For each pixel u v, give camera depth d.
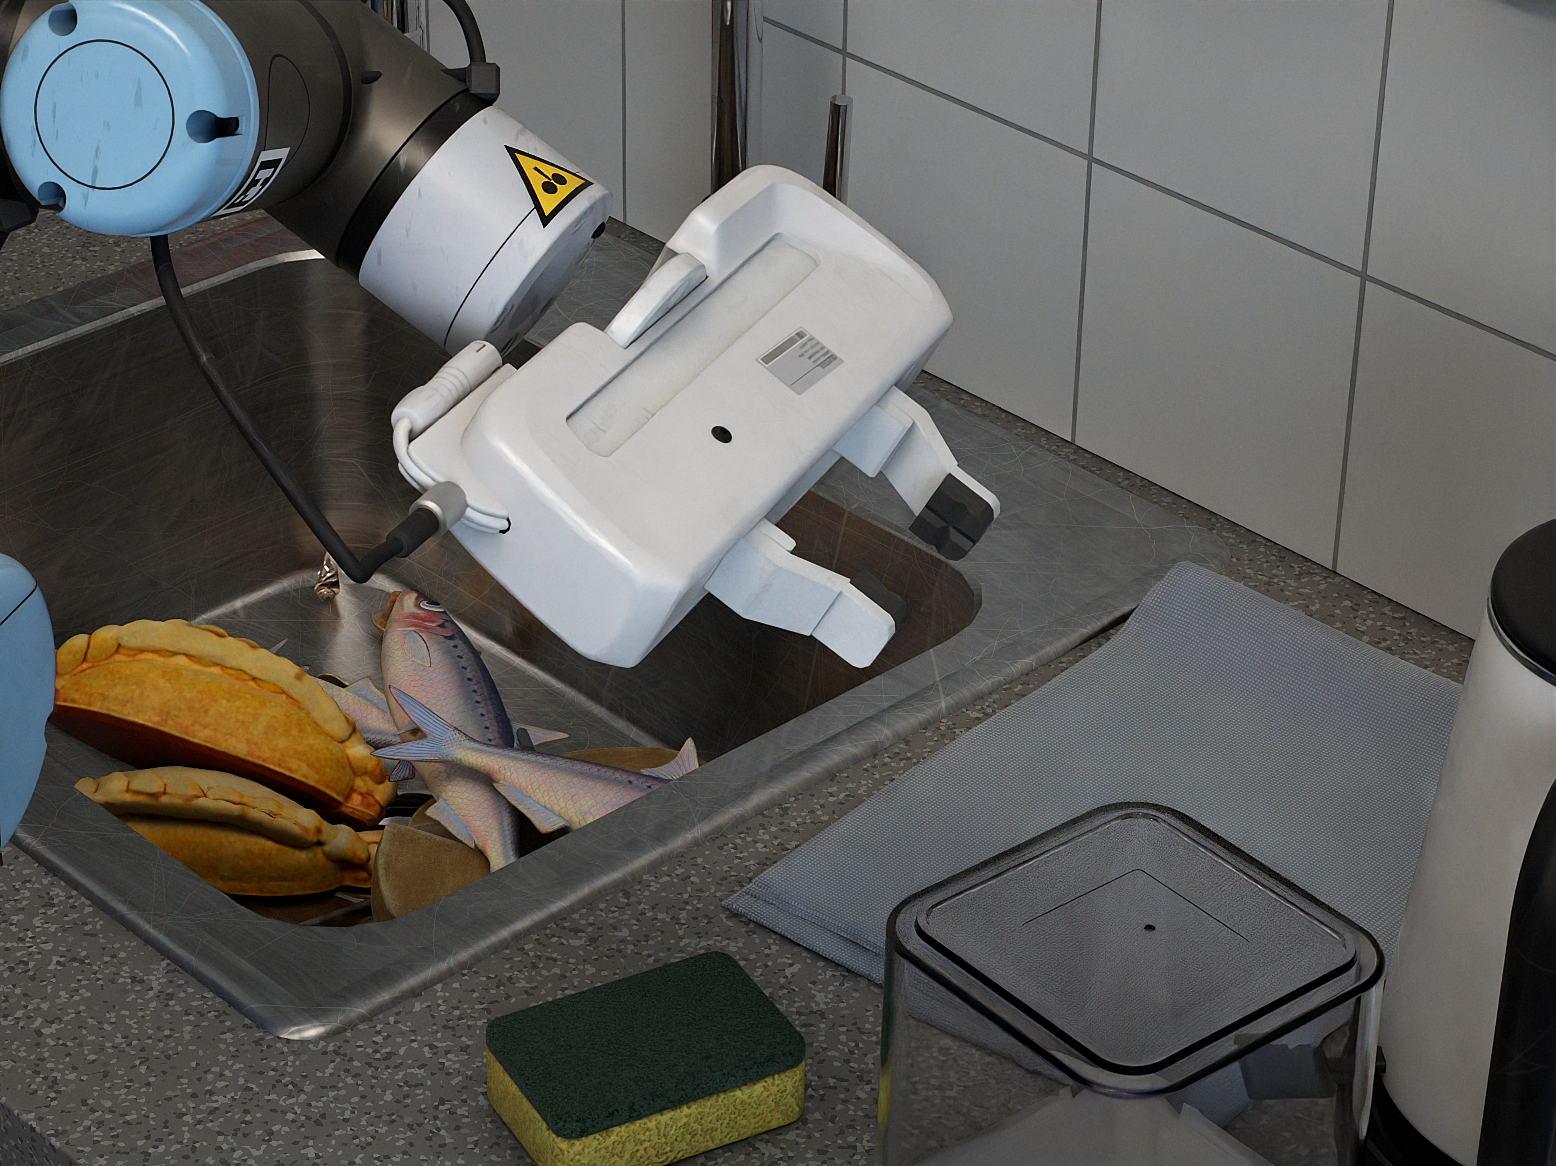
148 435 1.894
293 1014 1.398
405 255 1.082
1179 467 1.723
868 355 1.124
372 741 1.800
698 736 1.841
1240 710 1.572
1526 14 1.496
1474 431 1.590
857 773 1.541
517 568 1.028
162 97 0.983
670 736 1.857
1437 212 1.563
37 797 1.515
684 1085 1.322
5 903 1.459
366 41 1.090
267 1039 1.392
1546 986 1.169
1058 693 1.578
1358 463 1.643
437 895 1.681
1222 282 1.664
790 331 1.115
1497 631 1.236
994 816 1.505
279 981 1.417
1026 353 1.770
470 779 1.720
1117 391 1.735
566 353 1.058
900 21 1.753
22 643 0.888
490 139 1.086
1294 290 1.635
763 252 1.141
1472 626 1.628
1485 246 1.551
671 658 1.839
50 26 0.987
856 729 1.561
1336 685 1.573
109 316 1.858
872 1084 1.375
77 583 1.893
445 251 1.078
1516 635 1.225
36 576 1.875
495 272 1.076
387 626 1.815
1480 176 1.540
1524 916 1.164
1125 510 1.713
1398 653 1.622
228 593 1.962
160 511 1.915
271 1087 1.369
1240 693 1.581
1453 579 1.627
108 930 1.446
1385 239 1.588
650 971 1.376
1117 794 1.521
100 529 1.892
